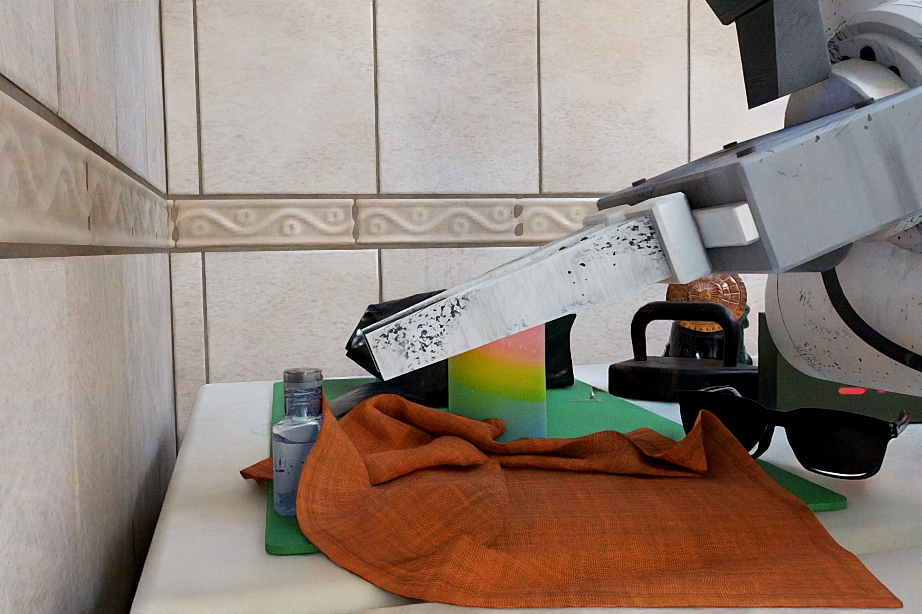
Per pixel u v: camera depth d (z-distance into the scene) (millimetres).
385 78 1075
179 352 1037
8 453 311
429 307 289
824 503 465
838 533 436
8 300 318
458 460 519
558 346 830
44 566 360
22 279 339
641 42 1151
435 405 772
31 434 345
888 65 307
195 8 1022
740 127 1191
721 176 264
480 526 417
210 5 1024
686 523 438
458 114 1099
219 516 476
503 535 426
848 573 375
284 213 1056
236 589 373
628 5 1143
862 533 437
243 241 1047
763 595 354
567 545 416
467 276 1113
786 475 522
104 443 521
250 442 658
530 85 1119
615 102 1147
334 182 1068
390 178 1084
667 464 539
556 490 493
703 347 929
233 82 1034
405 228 1091
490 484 452
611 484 504
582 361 1156
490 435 544
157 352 859
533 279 284
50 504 374
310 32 1052
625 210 325
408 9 1077
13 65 335
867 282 460
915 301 432
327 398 817
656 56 1157
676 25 1161
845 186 258
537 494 486
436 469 532
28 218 360
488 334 285
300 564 402
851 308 448
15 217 339
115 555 550
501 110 1112
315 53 1054
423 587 365
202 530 453
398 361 286
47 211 390
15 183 335
